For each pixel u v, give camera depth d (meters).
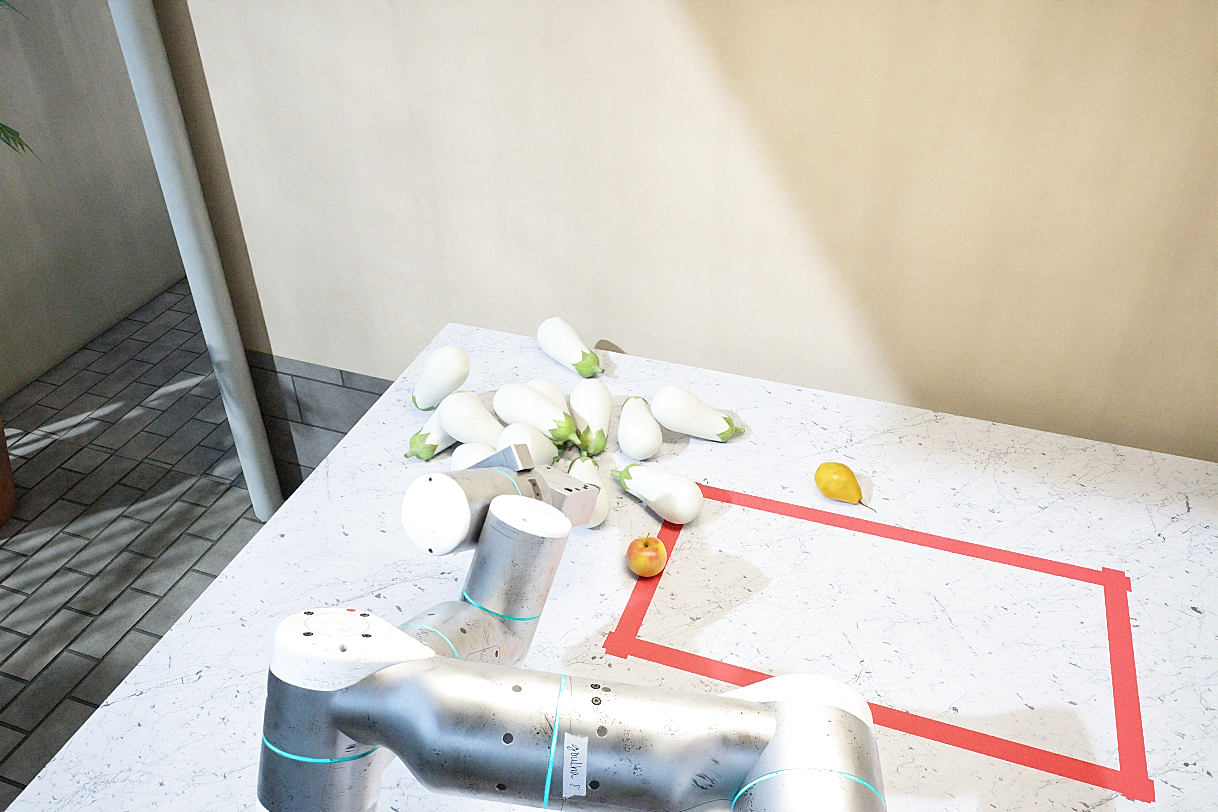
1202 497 1.649
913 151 1.653
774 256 1.847
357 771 0.801
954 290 1.764
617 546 1.560
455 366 1.714
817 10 1.580
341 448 1.760
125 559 2.592
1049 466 1.715
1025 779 1.229
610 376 1.939
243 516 2.728
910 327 1.833
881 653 1.388
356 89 1.953
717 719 0.783
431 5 1.800
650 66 1.724
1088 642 1.403
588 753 0.758
